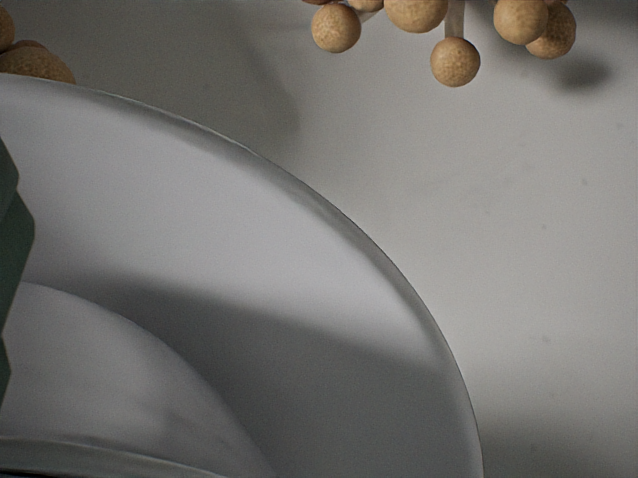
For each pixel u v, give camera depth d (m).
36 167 0.149
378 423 0.169
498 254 0.510
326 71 0.516
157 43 0.515
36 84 0.141
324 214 0.151
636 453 0.503
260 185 0.149
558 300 0.509
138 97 0.513
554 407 0.504
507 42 0.519
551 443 0.503
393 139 0.514
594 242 0.512
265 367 0.168
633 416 0.505
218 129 0.512
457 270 0.509
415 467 0.171
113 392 0.137
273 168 0.149
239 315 0.164
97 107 0.143
